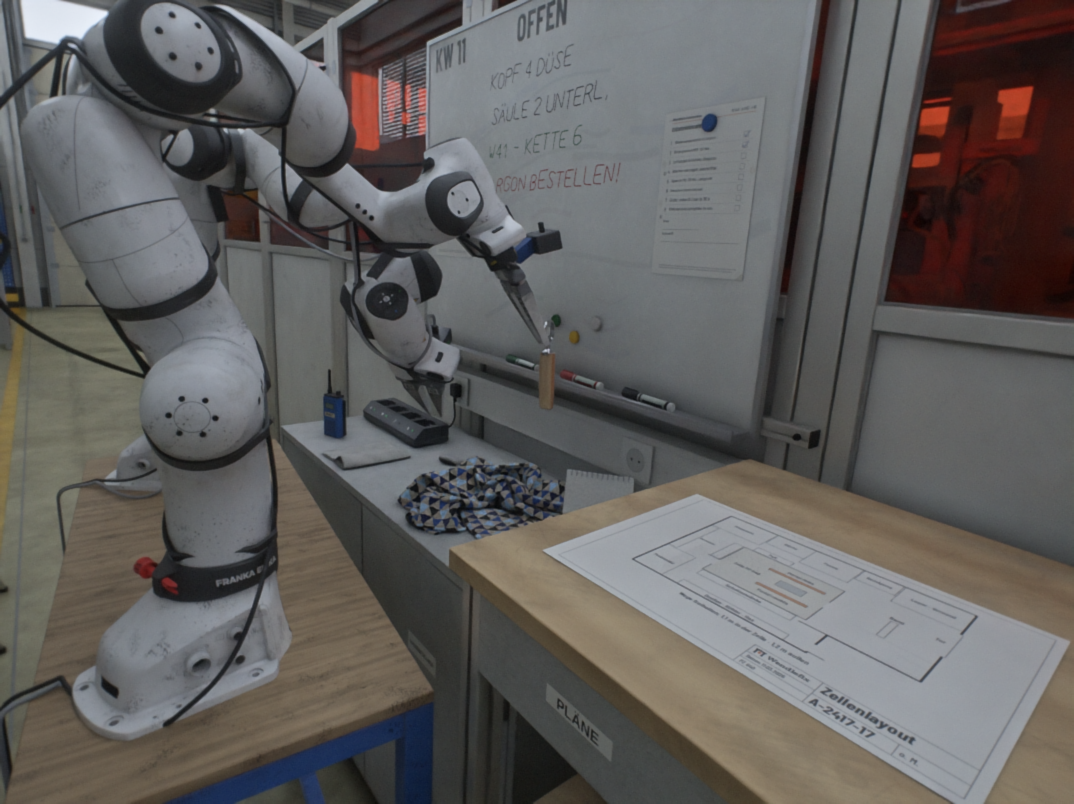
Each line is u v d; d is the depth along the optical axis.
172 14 0.558
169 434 0.569
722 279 1.098
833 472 1.019
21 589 2.268
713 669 0.510
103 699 0.649
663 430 1.322
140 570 0.683
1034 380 0.813
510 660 0.640
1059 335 0.775
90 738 0.614
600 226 1.323
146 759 0.593
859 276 0.955
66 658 0.725
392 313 0.970
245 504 0.681
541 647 0.594
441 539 1.131
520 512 1.251
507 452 1.633
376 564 1.288
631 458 1.285
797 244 1.028
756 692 0.486
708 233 1.109
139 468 1.198
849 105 0.943
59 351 6.477
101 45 0.563
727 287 1.091
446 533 1.155
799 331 1.041
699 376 1.158
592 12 1.280
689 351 1.170
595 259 1.345
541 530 0.744
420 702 0.698
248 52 0.669
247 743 0.618
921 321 0.894
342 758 0.661
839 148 0.960
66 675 0.698
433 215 0.884
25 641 1.990
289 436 1.691
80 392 4.951
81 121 0.557
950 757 0.431
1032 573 0.708
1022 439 0.829
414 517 1.173
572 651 0.530
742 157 1.042
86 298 10.016
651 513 0.809
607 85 1.267
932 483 0.920
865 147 0.930
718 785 0.418
